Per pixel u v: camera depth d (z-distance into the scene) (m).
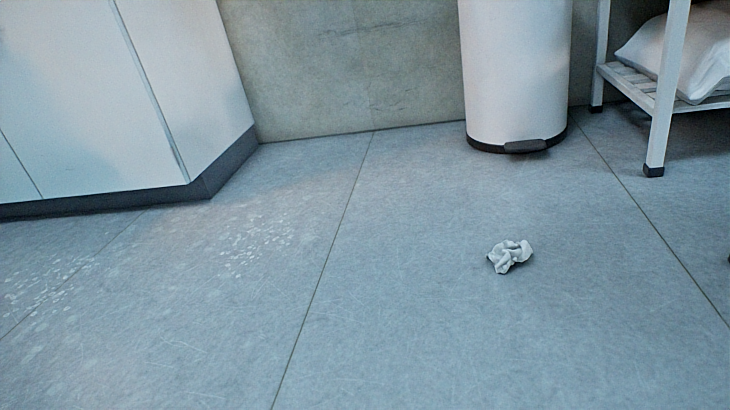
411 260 0.809
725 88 0.831
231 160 1.329
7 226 1.288
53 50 0.967
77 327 0.808
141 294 0.864
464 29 1.057
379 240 0.884
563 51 1.020
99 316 0.825
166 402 0.621
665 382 0.519
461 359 0.598
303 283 0.805
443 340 0.632
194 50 1.179
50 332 0.809
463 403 0.540
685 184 0.870
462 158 1.152
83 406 0.641
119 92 0.999
